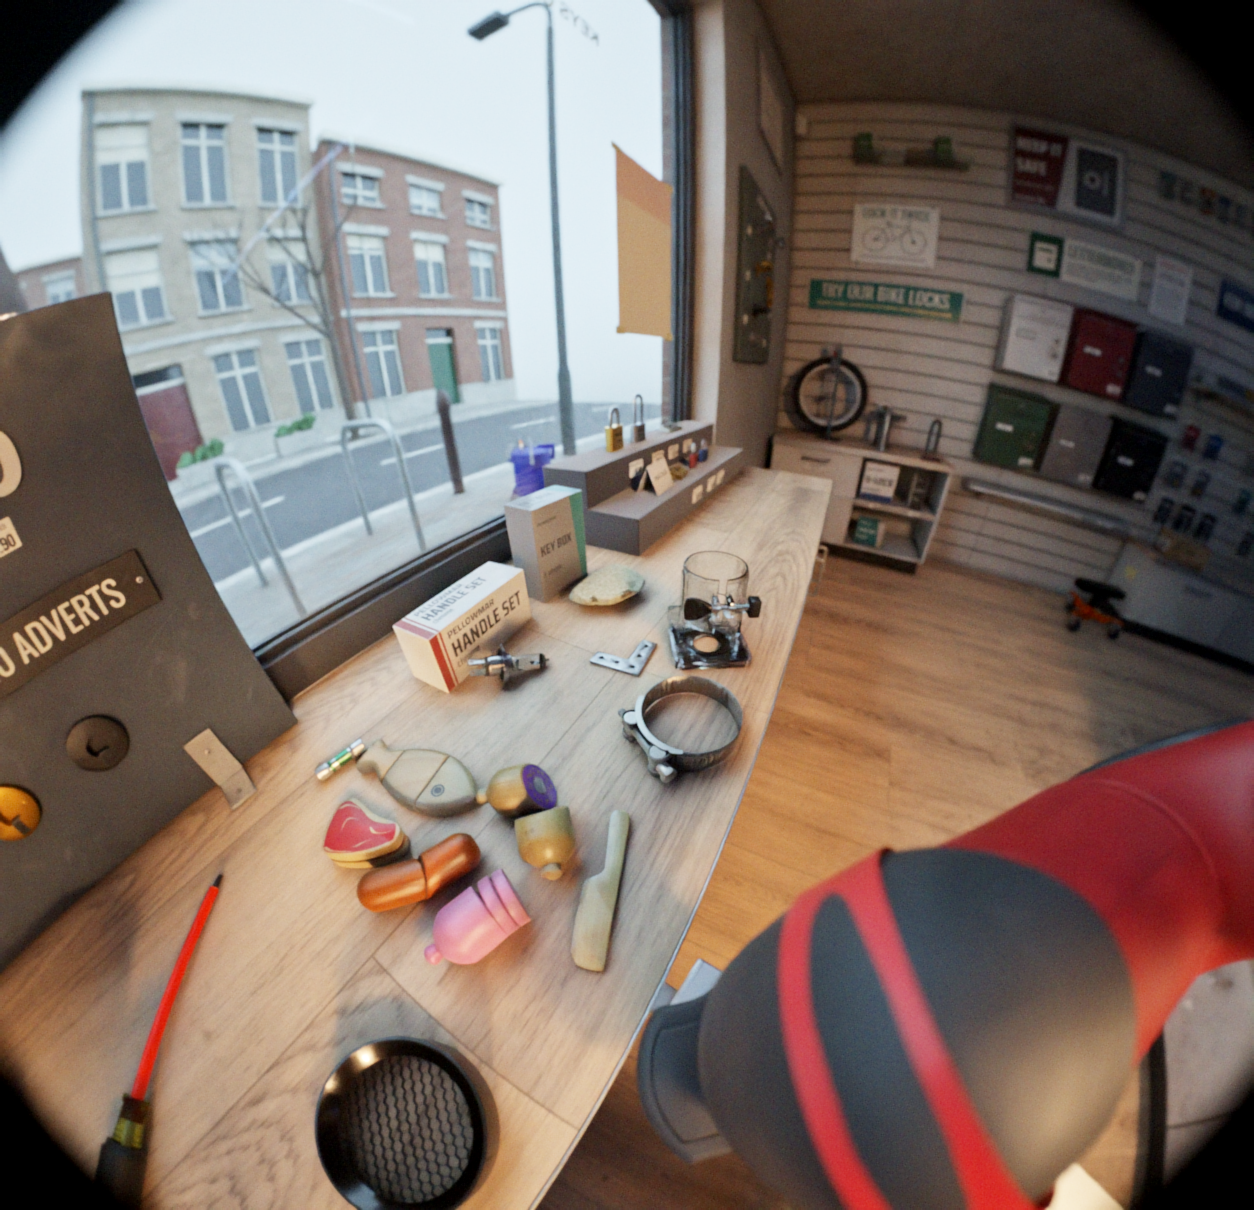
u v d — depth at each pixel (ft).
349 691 1.340
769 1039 0.185
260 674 1.030
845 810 2.956
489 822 0.949
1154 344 3.003
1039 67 1.598
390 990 0.588
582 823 0.955
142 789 0.707
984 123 2.937
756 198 3.331
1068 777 2.813
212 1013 0.439
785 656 1.496
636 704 1.194
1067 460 4.570
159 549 0.709
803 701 4.044
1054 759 3.019
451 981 0.623
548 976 0.650
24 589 0.416
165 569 0.732
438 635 1.256
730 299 3.552
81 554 0.533
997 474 5.618
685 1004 0.413
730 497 3.155
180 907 0.606
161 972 0.461
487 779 1.061
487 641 1.497
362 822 0.851
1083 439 4.290
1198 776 0.194
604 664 1.461
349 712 1.252
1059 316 3.702
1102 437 4.095
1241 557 3.238
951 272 4.499
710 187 2.800
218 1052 0.379
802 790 3.159
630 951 0.696
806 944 0.223
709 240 3.084
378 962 0.632
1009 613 5.296
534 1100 0.453
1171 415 3.263
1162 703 3.288
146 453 0.626
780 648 1.538
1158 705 3.278
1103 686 3.741
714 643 1.576
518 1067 0.500
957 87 2.614
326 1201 0.222
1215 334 2.415
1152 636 4.379
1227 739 0.184
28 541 0.412
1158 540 4.093
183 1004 0.427
